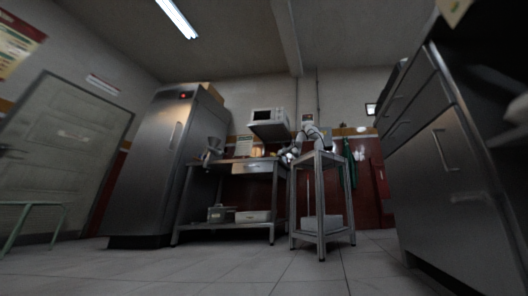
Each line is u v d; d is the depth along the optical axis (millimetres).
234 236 1637
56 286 529
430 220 460
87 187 1642
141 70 2273
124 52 2003
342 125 2088
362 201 1765
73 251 1048
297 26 1914
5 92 1128
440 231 418
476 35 413
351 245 1051
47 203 1037
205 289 548
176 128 1444
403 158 608
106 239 1556
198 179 1584
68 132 1505
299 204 1780
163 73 2415
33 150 1271
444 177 395
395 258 773
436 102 405
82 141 1615
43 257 883
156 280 619
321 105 2286
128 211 1172
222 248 1145
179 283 594
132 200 1204
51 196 1368
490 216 278
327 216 1081
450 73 372
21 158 1202
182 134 1424
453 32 406
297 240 1327
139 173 1289
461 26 390
